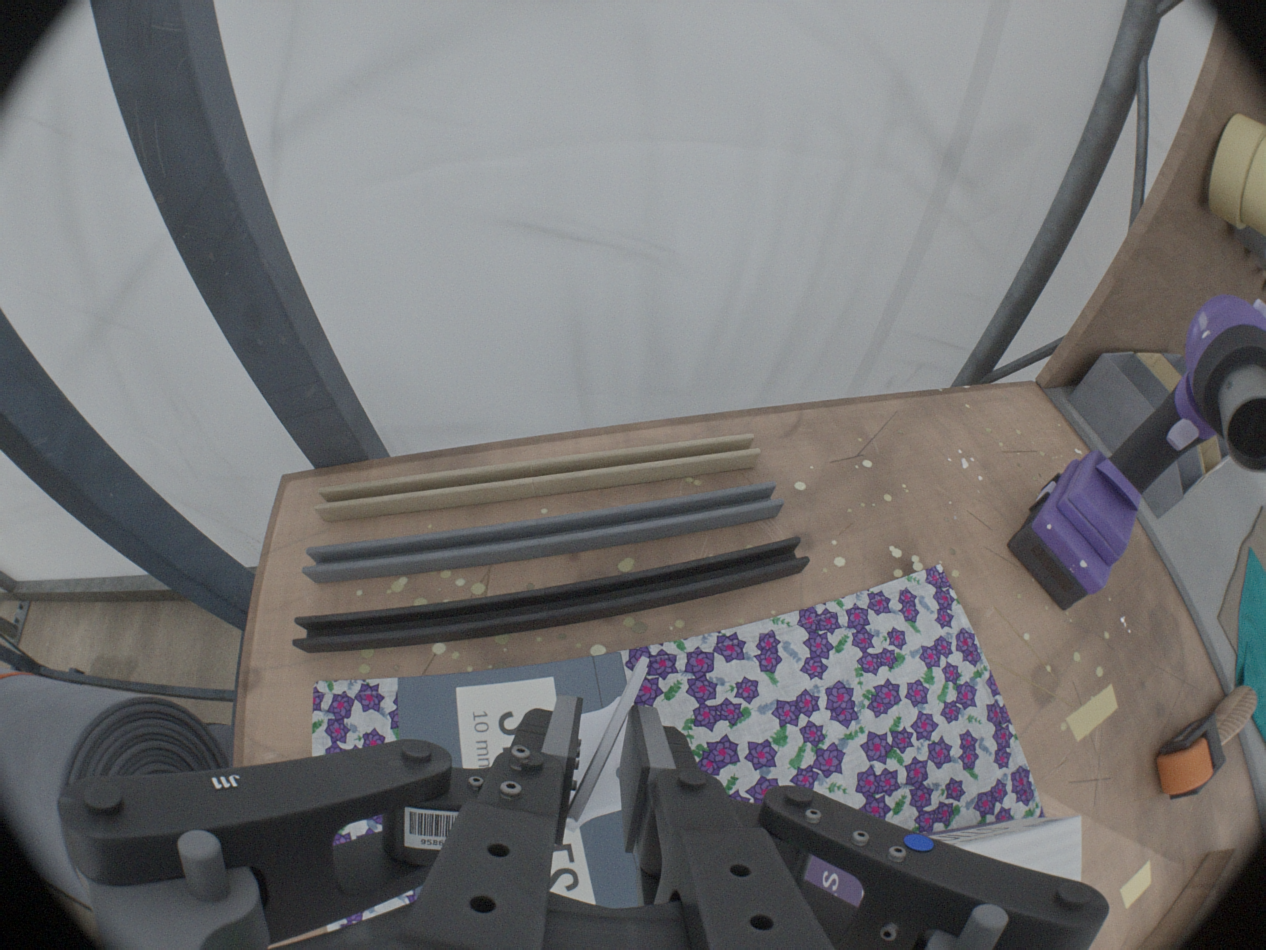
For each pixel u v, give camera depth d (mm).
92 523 186
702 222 597
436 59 353
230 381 587
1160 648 201
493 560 249
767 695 211
